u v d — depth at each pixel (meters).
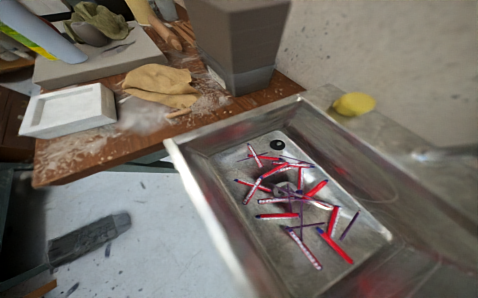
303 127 0.290
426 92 0.169
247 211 0.288
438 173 0.165
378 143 0.187
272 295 0.150
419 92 0.173
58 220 0.840
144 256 0.746
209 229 0.138
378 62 0.188
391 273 0.207
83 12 0.357
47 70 0.320
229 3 0.161
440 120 0.173
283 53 0.315
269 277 0.182
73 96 0.279
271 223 0.276
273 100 0.300
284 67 0.339
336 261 0.245
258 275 0.152
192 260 0.736
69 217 0.848
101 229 0.810
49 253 0.673
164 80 0.289
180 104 0.293
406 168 0.169
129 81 0.282
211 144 0.265
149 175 0.982
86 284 0.691
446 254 0.190
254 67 0.241
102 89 0.283
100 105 0.251
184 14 0.574
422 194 0.166
